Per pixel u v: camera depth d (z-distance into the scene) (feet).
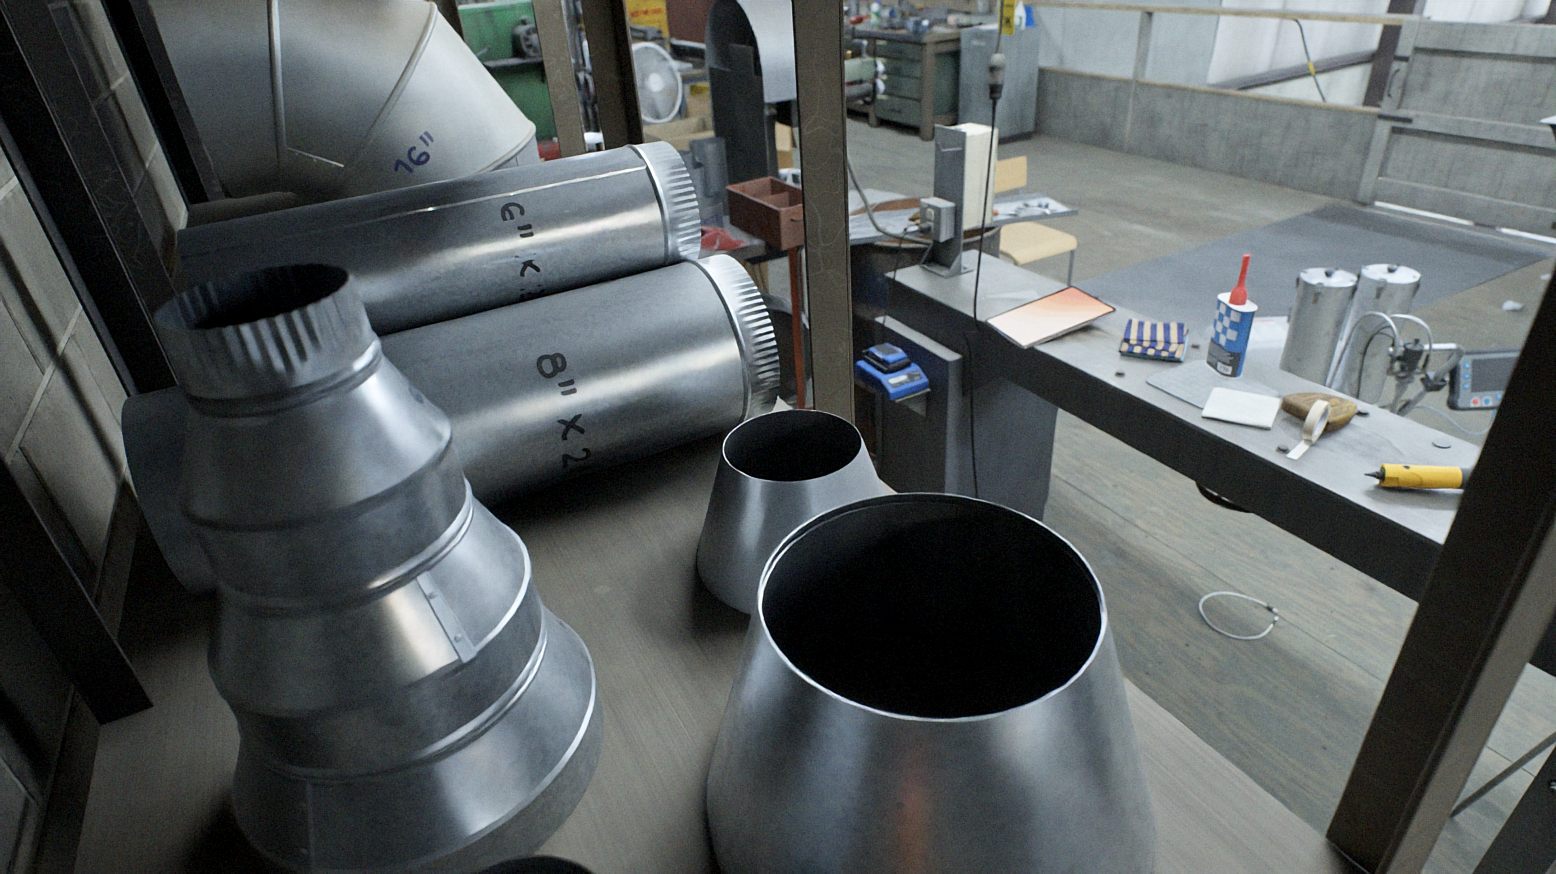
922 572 2.233
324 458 1.556
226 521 1.551
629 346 2.972
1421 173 16.950
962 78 25.002
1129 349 6.920
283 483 1.537
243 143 4.651
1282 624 8.226
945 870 1.521
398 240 2.870
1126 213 18.866
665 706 2.298
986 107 24.489
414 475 1.656
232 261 2.697
